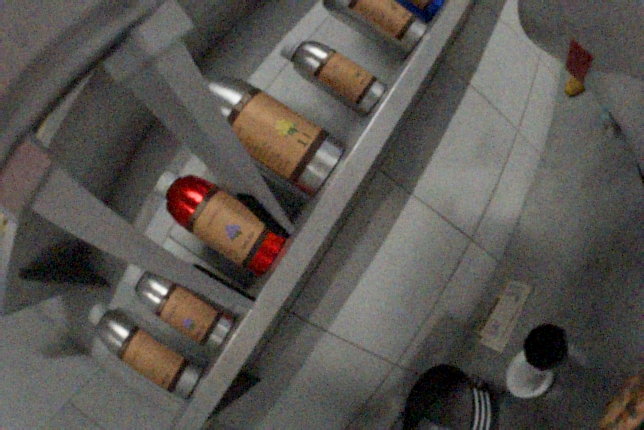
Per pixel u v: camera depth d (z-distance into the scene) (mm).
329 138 338
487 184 539
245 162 97
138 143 418
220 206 317
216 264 448
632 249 251
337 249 483
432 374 452
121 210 420
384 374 495
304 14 481
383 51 506
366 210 493
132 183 425
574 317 306
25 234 230
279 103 333
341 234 485
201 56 432
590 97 458
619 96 155
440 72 527
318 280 476
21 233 221
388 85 355
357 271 488
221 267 450
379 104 307
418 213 510
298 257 268
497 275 523
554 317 342
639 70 85
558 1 132
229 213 318
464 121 533
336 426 476
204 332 292
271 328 461
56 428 176
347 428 480
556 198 469
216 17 386
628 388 129
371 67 501
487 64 552
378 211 496
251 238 318
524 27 219
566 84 552
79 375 326
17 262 223
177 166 440
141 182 428
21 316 301
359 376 486
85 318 399
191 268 83
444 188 520
